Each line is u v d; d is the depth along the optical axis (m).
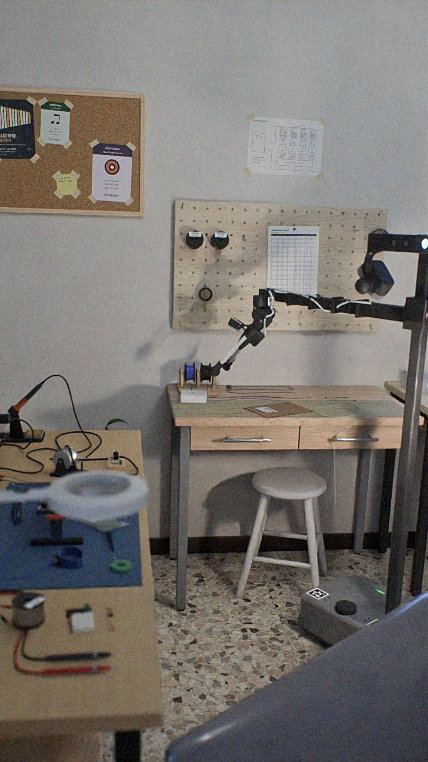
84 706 1.020
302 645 2.496
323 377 3.058
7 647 1.153
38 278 2.815
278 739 1.055
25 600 1.221
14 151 2.685
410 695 1.208
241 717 1.053
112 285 2.857
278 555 3.166
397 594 2.337
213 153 2.790
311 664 1.179
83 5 2.614
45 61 2.640
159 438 3.028
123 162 2.743
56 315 2.856
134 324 2.904
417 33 2.784
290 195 2.865
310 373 3.046
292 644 2.500
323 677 1.158
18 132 2.672
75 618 1.228
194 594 2.812
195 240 2.832
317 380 3.057
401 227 2.952
